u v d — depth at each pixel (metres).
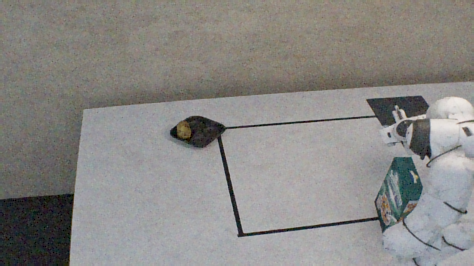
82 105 2.196
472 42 2.185
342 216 1.637
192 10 1.853
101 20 1.827
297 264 1.487
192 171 1.797
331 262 1.492
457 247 1.145
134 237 1.561
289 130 1.981
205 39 1.983
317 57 2.151
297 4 1.894
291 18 1.950
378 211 1.630
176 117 2.041
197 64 2.092
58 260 2.418
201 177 1.774
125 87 2.143
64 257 2.434
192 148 1.894
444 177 1.025
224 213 1.645
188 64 2.085
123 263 1.482
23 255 2.433
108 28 1.864
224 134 1.959
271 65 2.156
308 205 1.674
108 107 2.093
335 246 1.540
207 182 1.755
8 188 2.642
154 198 1.693
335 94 2.177
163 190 1.723
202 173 1.790
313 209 1.661
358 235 1.574
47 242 2.505
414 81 2.366
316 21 1.979
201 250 1.526
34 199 2.739
